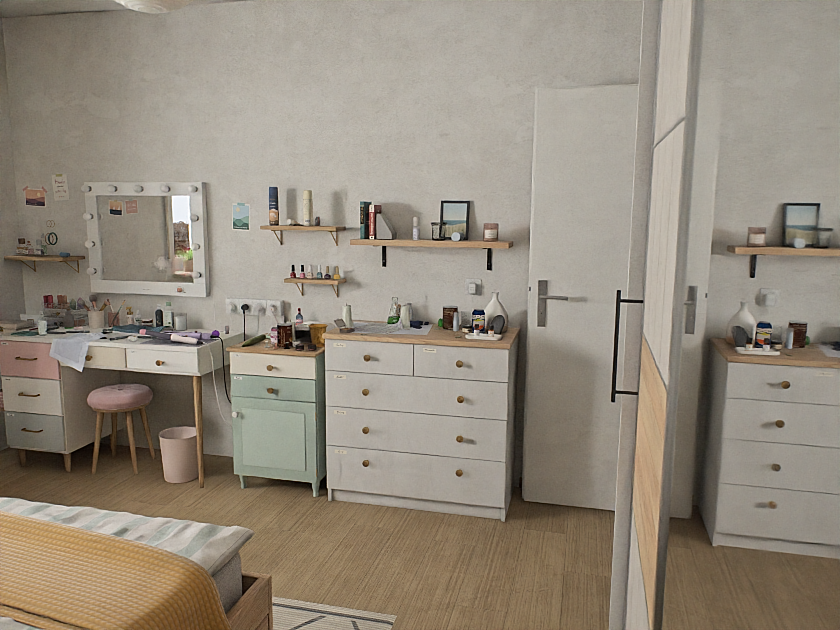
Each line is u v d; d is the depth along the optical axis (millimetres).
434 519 3223
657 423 1423
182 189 3782
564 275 3210
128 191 3865
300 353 3306
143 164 3867
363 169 3564
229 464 3886
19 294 4158
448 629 2381
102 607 1479
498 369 3087
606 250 3148
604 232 3138
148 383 4072
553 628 2392
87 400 3673
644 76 1827
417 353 3169
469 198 3453
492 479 3170
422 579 2700
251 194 3736
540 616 2462
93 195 3924
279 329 3407
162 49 3737
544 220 3195
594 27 3197
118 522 1921
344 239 3645
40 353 3617
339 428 3320
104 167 3930
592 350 3229
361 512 3289
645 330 1815
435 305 3577
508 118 3350
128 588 1561
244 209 3757
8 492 3480
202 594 1615
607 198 3114
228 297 3861
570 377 3273
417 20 3387
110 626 1420
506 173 3391
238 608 1801
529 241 3413
